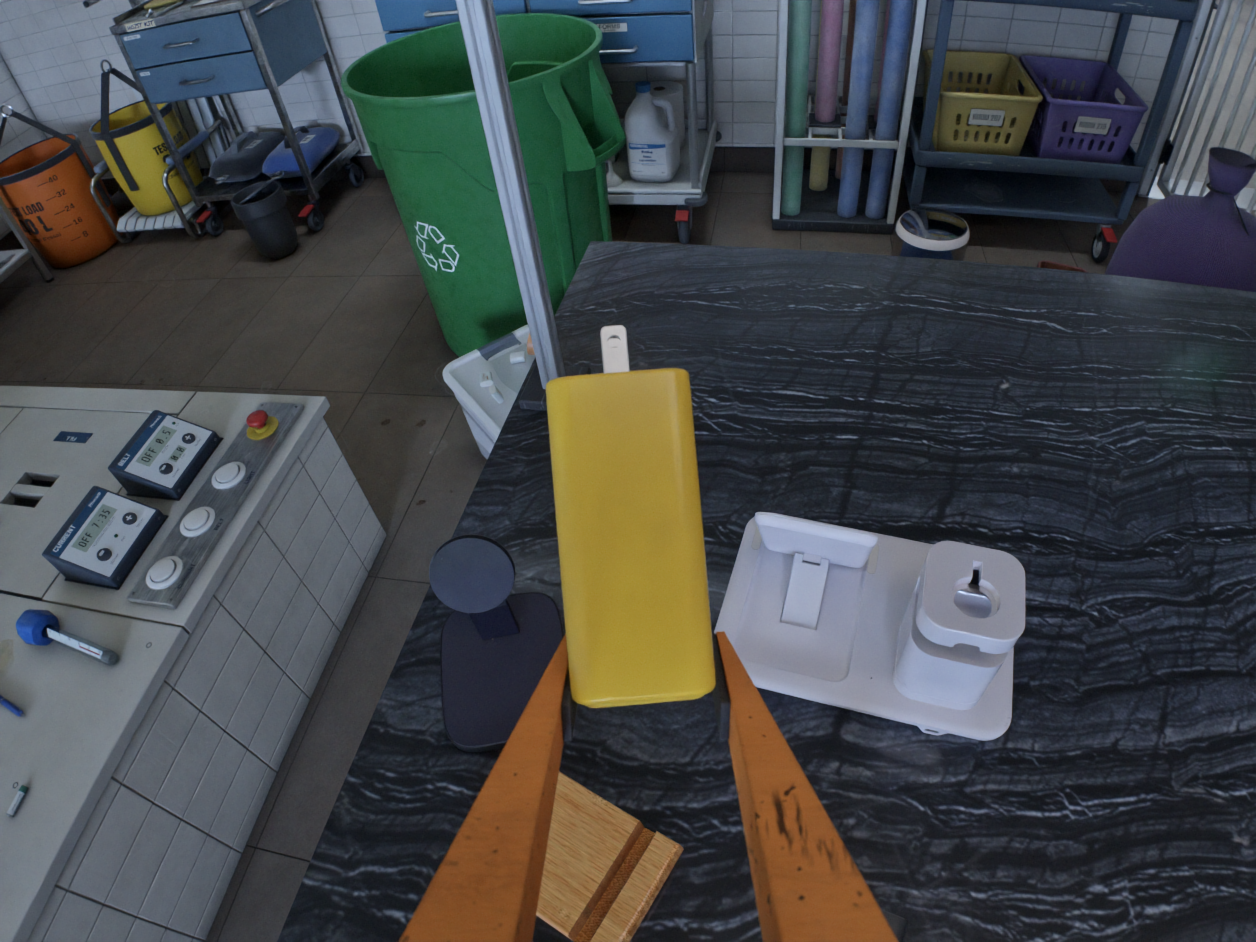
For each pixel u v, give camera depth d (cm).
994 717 46.6
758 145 264.8
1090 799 44.0
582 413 15.3
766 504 62.9
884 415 68.9
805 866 10.4
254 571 122.1
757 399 71.7
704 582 15.5
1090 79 214.2
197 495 120.5
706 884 43.3
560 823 44.9
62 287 270.3
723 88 251.0
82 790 87.3
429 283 190.7
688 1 182.4
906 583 54.1
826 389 71.9
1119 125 190.3
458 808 47.7
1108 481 61.2
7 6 255.9
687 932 41.6
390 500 174.8
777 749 13.3
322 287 244.2
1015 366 72.1
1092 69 212.0
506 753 13.3
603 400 15.3
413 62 181.5
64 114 294.5
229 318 237.6
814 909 9.6
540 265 63.8
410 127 148.6
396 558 162.9
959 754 47.1
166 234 289.4
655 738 49.9
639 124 218.1
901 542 56.6
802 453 66.5
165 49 223.2
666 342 78.9
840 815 45.3
